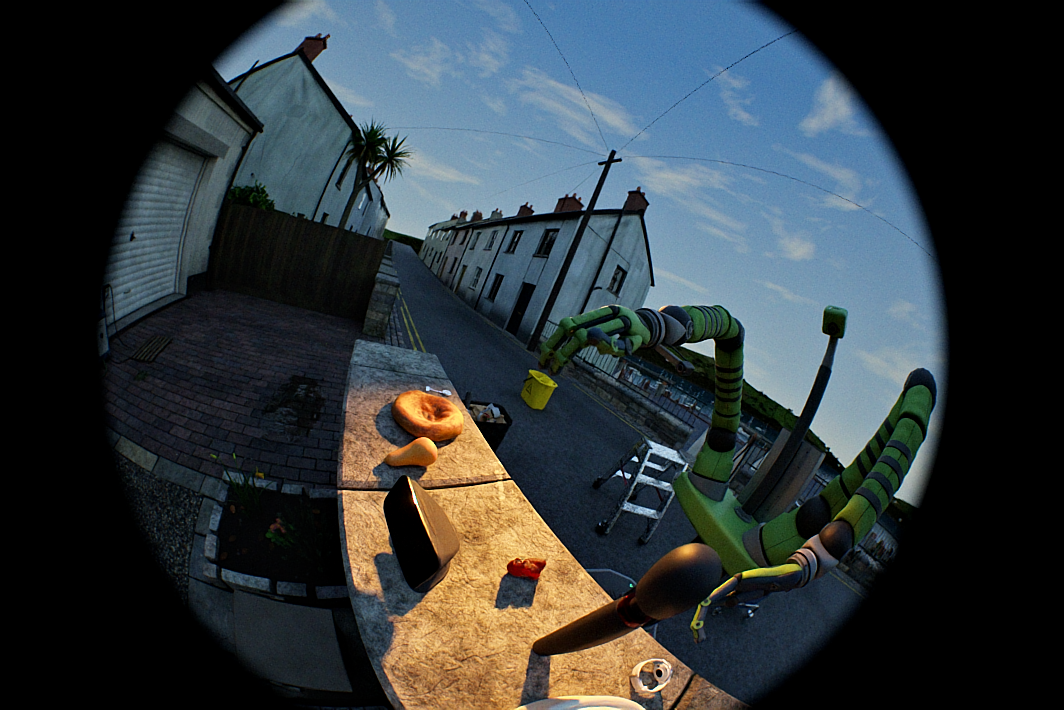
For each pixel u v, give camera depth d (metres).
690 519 0.507
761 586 0.098
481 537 0.358
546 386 3.281
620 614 0.115
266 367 1.434
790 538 0.202
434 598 0.207
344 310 3.438
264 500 0.560
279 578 0.304
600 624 0.120
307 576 0.409
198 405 0.587
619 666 0.121
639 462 1.550
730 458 0.563
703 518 0.464
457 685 0.078
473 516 0.401
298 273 2.717
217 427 0.643
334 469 1.104
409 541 0.209
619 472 1.942
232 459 0.602
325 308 3.221
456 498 0.430
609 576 0.859
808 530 0.165
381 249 3.413
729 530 0.376
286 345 1.922
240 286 2.062
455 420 0.628
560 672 0.119
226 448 0.611
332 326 2.980
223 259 1.655
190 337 0.812
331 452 1.211
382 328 3.444
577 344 0.244
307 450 1.088
